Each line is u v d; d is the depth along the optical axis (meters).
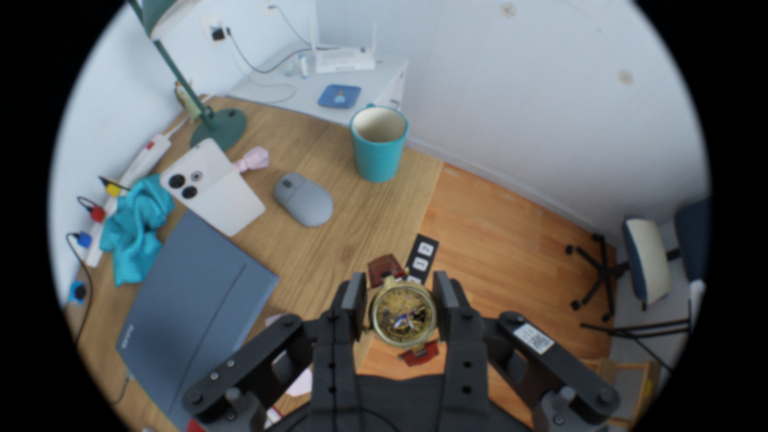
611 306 0.875
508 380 0.067
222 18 0.423
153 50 0.294
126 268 0.234
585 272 1.072
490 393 0.798
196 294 0.252
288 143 0.399
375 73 0.645
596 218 1.086
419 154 0.402
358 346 0.265
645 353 0.579
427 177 0.381
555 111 0.749
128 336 0.199
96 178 0.280
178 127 0.409
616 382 0.666
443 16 0.636
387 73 0.649
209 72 0.501
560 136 0.831
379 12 0.704
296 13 0.675
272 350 0.067
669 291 0.585
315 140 0.404
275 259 0.307
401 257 0.320
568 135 0.801
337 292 0.113
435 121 1.123
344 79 0.623
